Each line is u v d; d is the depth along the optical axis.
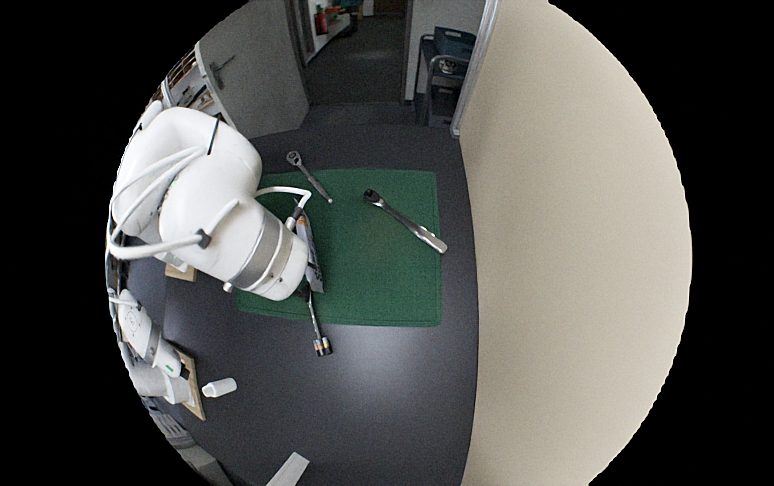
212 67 0.328
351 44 2.243
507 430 0.183
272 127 1.121
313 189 0.392
